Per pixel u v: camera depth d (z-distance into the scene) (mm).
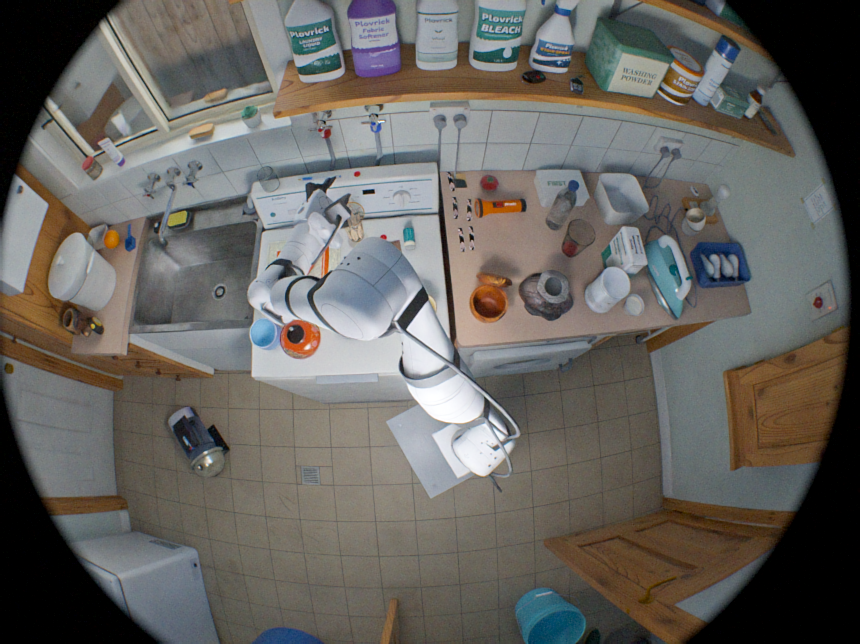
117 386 1888
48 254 978
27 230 748
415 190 1169
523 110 1042
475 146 1198
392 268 433
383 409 1933
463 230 1242
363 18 587
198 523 1690
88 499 1371
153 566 1167
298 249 727
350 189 1145
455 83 730
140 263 1265
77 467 1391
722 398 1322
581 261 1204
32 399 1139
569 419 1895
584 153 1223
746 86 755
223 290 1494
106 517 1442
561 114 1044
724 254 1216
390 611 1415
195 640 1164
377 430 1897
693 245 1229
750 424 982
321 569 1639
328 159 1205
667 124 1032
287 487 1792
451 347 529
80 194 1044
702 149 1119
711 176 1277
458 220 1254
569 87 736
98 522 1350
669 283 1098
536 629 1431
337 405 1940
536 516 1730
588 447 1841
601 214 1252
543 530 1701
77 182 986
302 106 717
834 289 654
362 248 443
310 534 1707
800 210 786
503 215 1260
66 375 1442
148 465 1790
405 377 537
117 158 965
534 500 1760
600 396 1929
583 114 1042
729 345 1291
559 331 1129
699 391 1513
